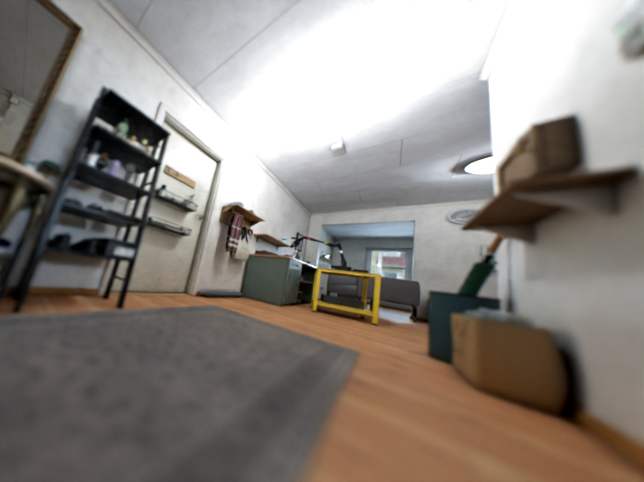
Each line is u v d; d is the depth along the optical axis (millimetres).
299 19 1120
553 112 698
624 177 467
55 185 1047
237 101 1716
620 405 451
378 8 1030
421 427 417
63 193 830
